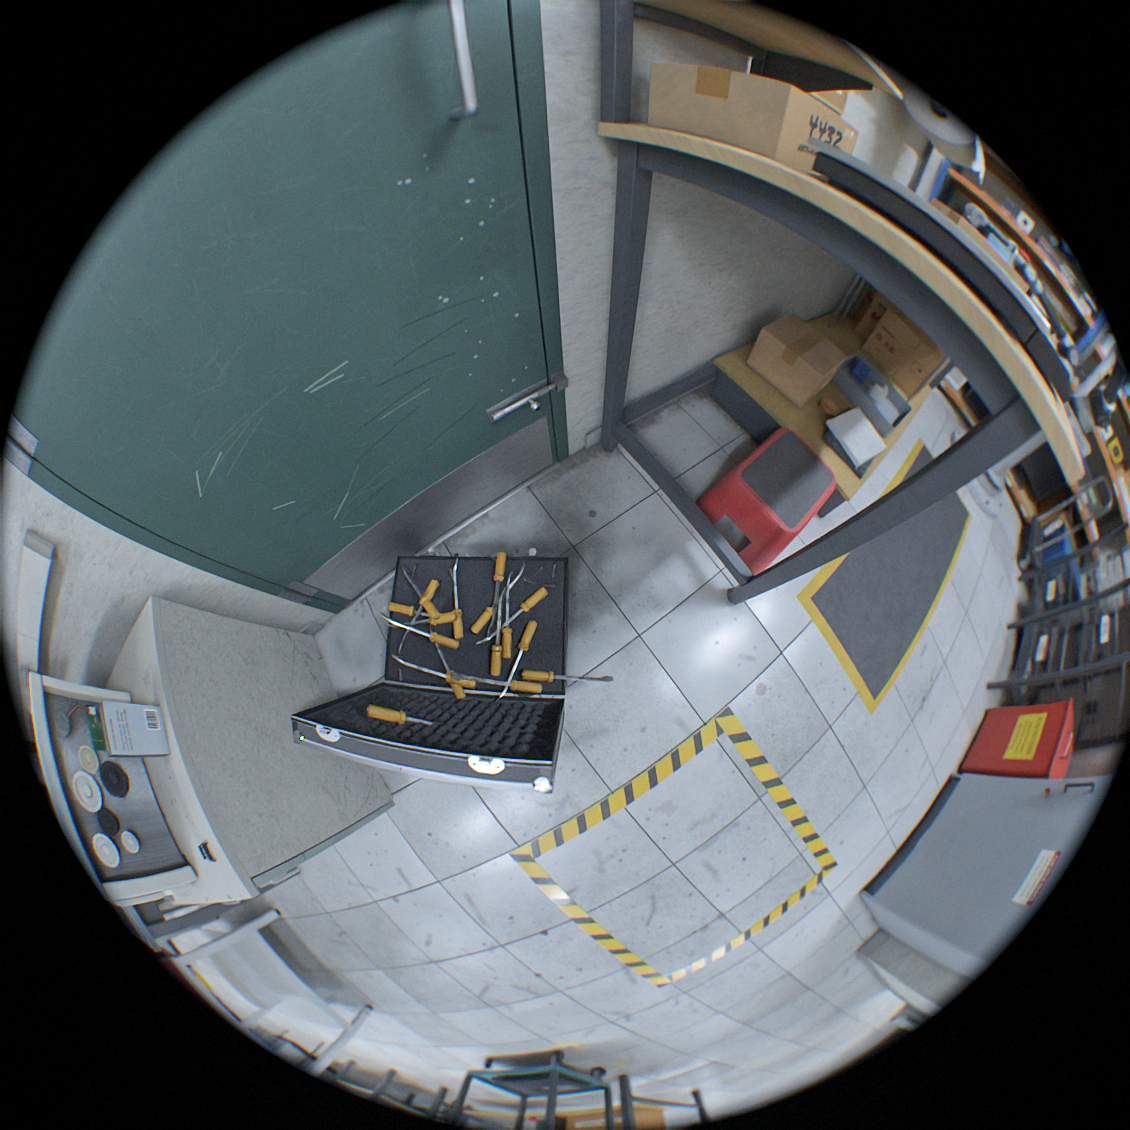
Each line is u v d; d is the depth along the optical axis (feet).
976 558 3.018
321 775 1.799
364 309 1.137
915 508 0.972
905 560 3.036
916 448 3.556
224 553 1.509
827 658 2.788
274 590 2.108
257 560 1.780
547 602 2.704
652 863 2.288
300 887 1.983
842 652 2.783
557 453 3.287
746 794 2.452
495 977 1.779
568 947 1.970
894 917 1.156
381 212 0.789
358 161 0.524
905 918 0.972
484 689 2.496
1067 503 1.694
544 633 2.632
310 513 1.875
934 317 0.513
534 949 1.957
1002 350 0.314
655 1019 1.439
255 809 1.073
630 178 1.013
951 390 3.743
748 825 2.350
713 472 3.391
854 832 2.169
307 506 1.815
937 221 0.275
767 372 3.080
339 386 1.377
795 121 0.362
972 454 0.629
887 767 2.362
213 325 0.659
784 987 1.405
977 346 0.425
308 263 0.780
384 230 0.871
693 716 2.702
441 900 2.138
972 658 2.599
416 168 0.687
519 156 0.832
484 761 1.347
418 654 2.589
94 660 0.723
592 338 2.211
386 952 1.789
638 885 2.221
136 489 0.749
